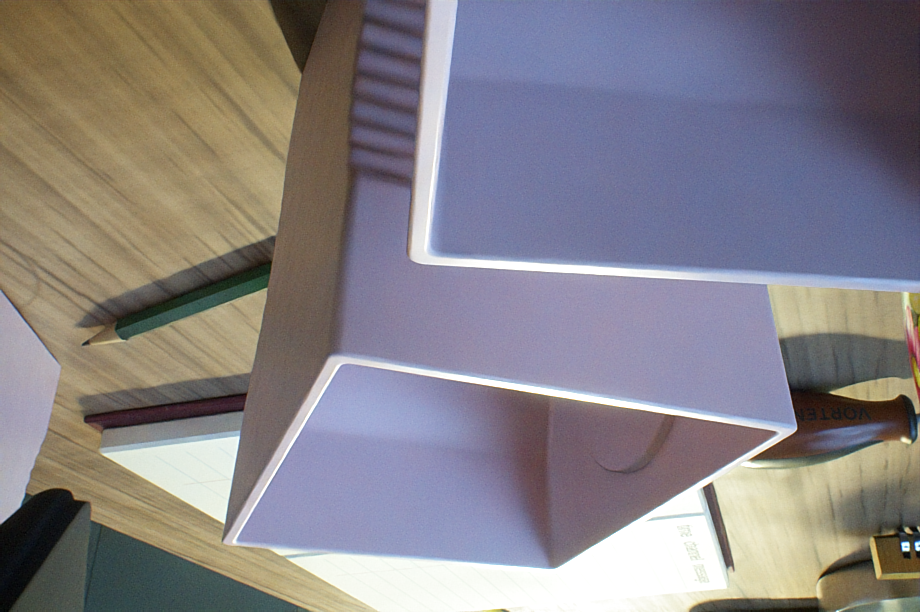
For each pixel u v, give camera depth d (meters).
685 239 0.090
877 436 0.343
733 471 0.429
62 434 0.369
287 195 0.178
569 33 0.098
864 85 0.103
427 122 0.070
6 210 0.246
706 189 0.094
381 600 0.555
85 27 0.194
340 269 0.106
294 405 0.114
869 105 0.103
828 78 0.102
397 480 0.172
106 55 0.201
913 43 0.105
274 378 0.137
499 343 0.109
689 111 0.098
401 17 0.139
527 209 0.089
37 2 0.188
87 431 0.367
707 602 0.644
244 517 0.144
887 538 0.505
